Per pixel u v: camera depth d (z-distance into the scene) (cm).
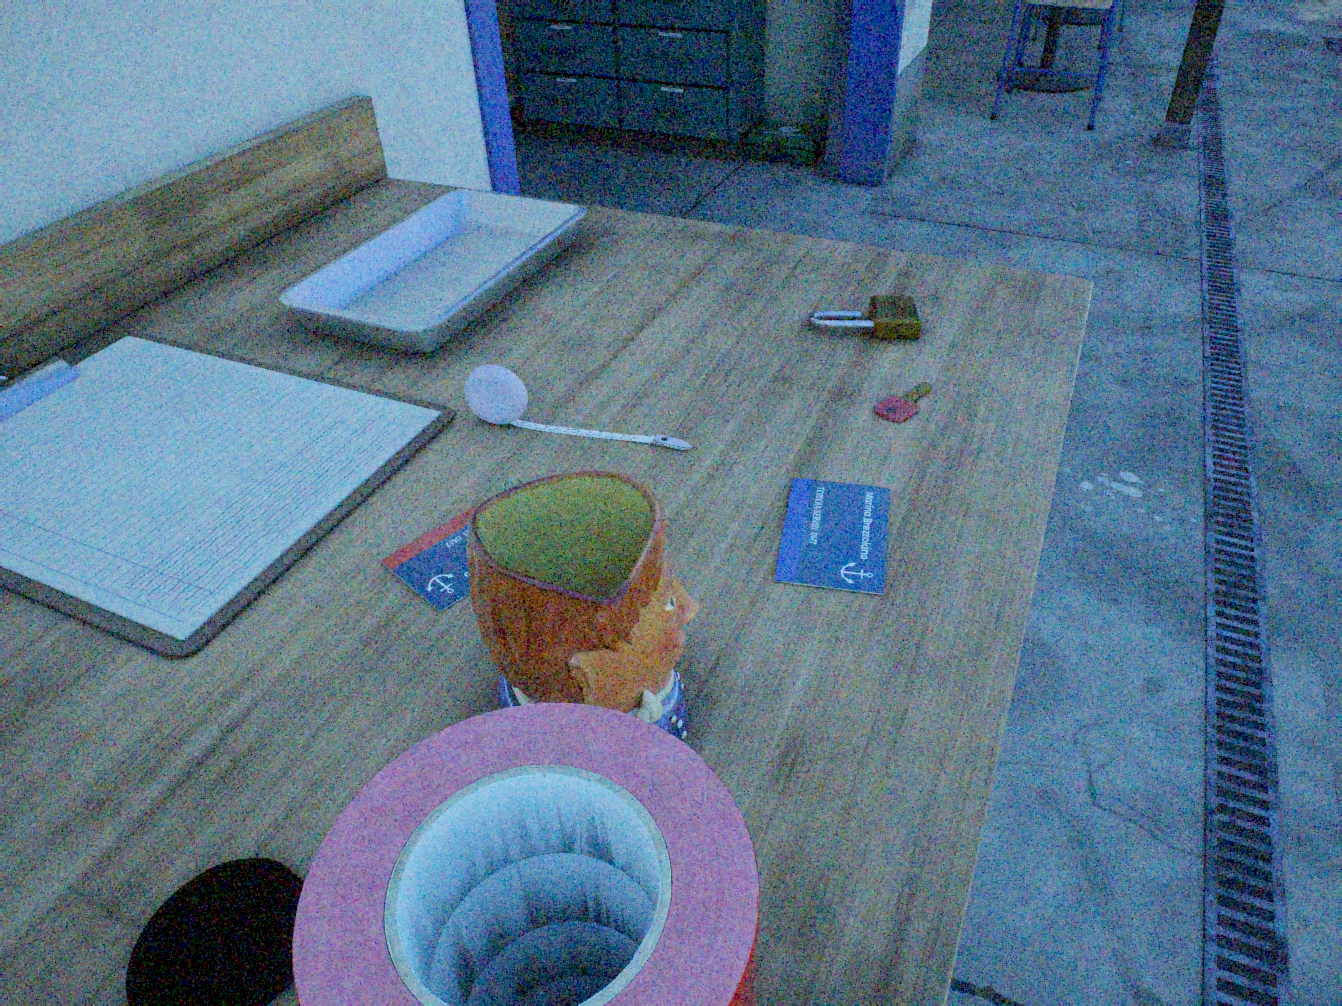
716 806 20.0
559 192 327.7
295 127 81.0
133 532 49.1
